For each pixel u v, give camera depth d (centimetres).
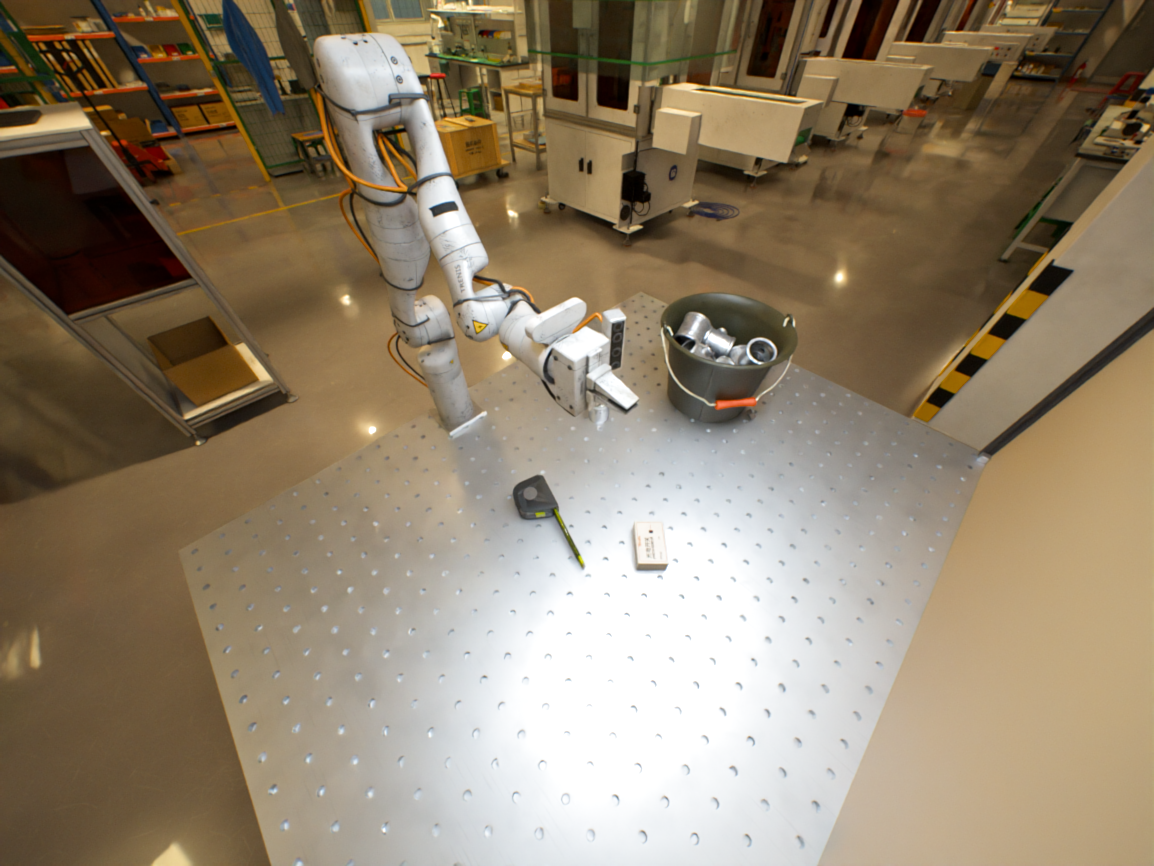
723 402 96.2
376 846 53.8
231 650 70.0
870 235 378.8
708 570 79.2
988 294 304.9
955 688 51.7
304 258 352.4
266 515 88.0
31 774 120.2
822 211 420.2
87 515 179.8
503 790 57.5
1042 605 47.9
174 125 631.4
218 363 202.8
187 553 82.1
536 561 80.6
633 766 59.2
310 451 204.2
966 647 55.4
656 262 343.6
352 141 52.0
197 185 487.8
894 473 94.7
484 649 69.9
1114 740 31.2
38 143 129.5
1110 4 895.2
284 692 65.7
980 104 799.1
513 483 93.4
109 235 150.6
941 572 78.0
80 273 150.6
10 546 169.9
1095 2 907.7
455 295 57.7
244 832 111.6
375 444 101.7
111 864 107.7
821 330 274.0
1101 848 27.5
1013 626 49.9
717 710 63.8
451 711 63.9
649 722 62.8
